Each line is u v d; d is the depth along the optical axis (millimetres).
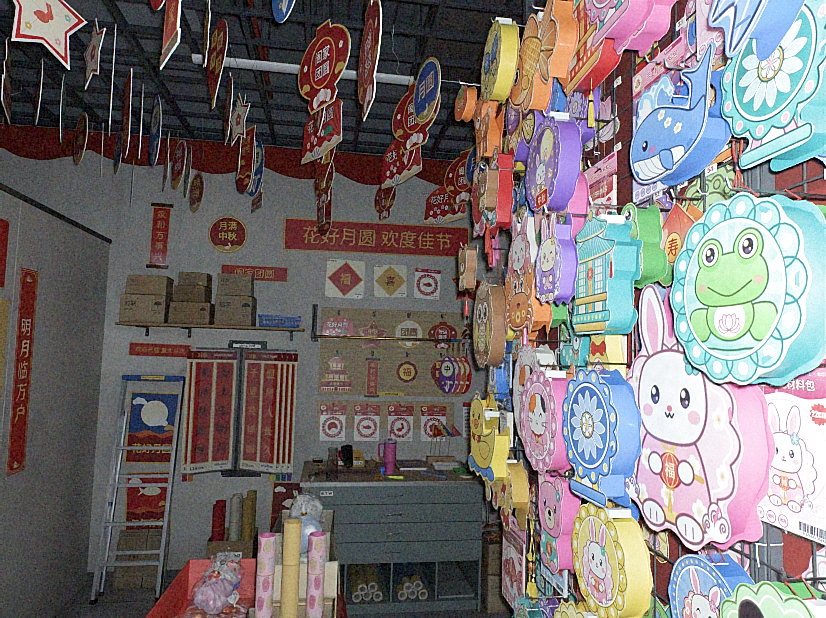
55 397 3378
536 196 1246
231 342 4203
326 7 4206
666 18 939
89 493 3930
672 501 807
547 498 1260
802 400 681
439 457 4260
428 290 4468
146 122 4048
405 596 3645
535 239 1453
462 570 4106
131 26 2814
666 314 910
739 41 639
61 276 3393
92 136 4088
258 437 4063
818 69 589
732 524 725
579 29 1186
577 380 1006
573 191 1155
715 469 726
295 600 1574
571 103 1353
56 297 3342
